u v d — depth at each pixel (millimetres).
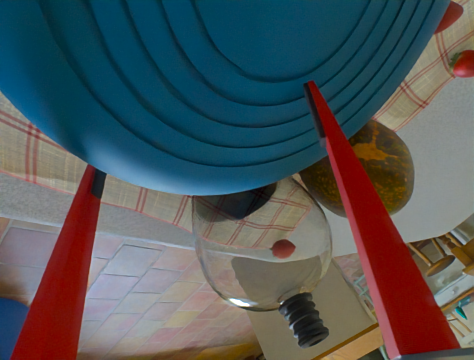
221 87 113
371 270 79
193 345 2975
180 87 106
